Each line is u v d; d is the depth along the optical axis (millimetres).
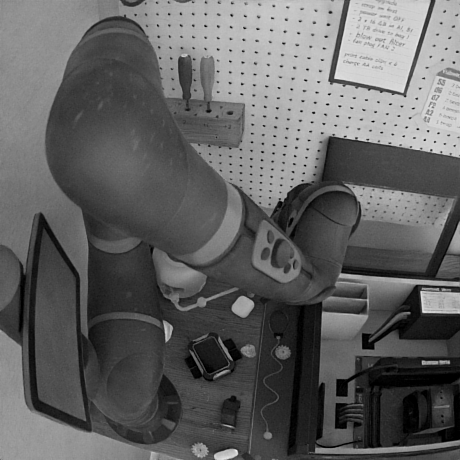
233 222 322
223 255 328
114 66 229
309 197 588
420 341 883
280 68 698
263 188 948
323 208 573
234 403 666
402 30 617
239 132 754
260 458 655
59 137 195
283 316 917
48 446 461
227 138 750
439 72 677
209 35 645
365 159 844
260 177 920
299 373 694
